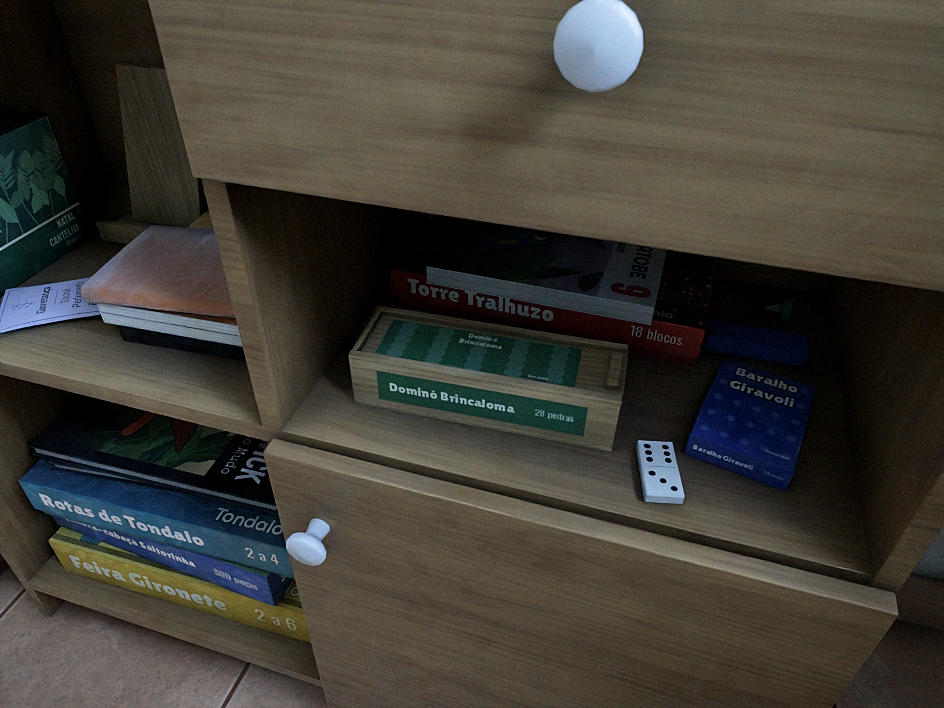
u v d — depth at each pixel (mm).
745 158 261
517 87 271
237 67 304
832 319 584
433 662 577
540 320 558
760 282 631
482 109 281
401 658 590
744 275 632
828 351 556
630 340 540
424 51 274
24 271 629
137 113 664
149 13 659
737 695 471
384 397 492
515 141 285
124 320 528
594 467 457
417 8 265
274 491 496
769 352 539
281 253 435
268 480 670
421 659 580
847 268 274
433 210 316
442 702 616
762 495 439
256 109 313
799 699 452
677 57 247
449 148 296
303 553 482
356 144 308
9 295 605
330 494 477
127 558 755
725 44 240
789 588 393
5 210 599
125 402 521
